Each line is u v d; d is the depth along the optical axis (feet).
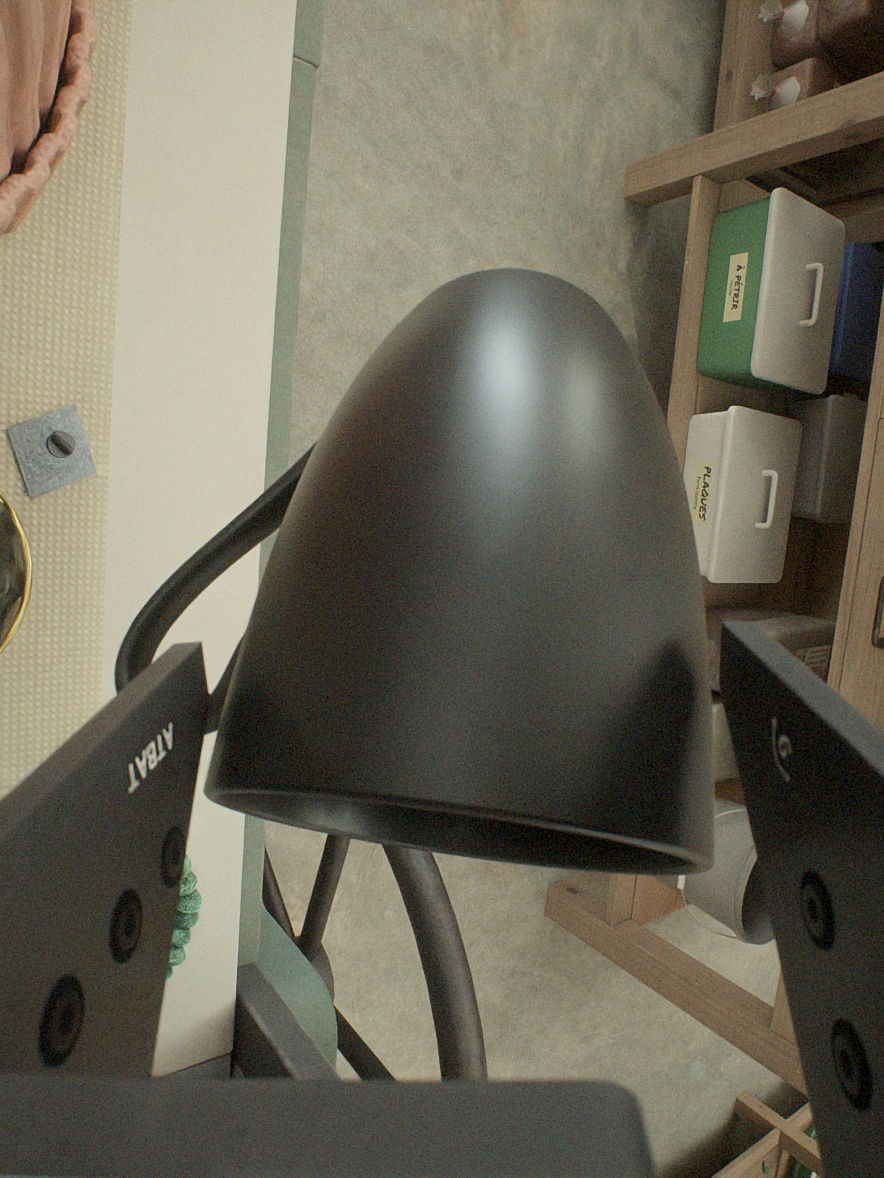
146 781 0.318
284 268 1.290
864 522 4.129
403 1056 5.474
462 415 0.385
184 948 1.278
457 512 0.354
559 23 4.920
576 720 0.317
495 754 0.305
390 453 0.385
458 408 0.388
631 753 0.323
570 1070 6.664
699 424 5.151
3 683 1.057
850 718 0.264
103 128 1.025
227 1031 1.349
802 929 0.288
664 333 5.938
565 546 0.350
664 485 0.406
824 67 5.454
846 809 0.250
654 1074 7.483
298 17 1.237
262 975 1.417
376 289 4.446
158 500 1.147
